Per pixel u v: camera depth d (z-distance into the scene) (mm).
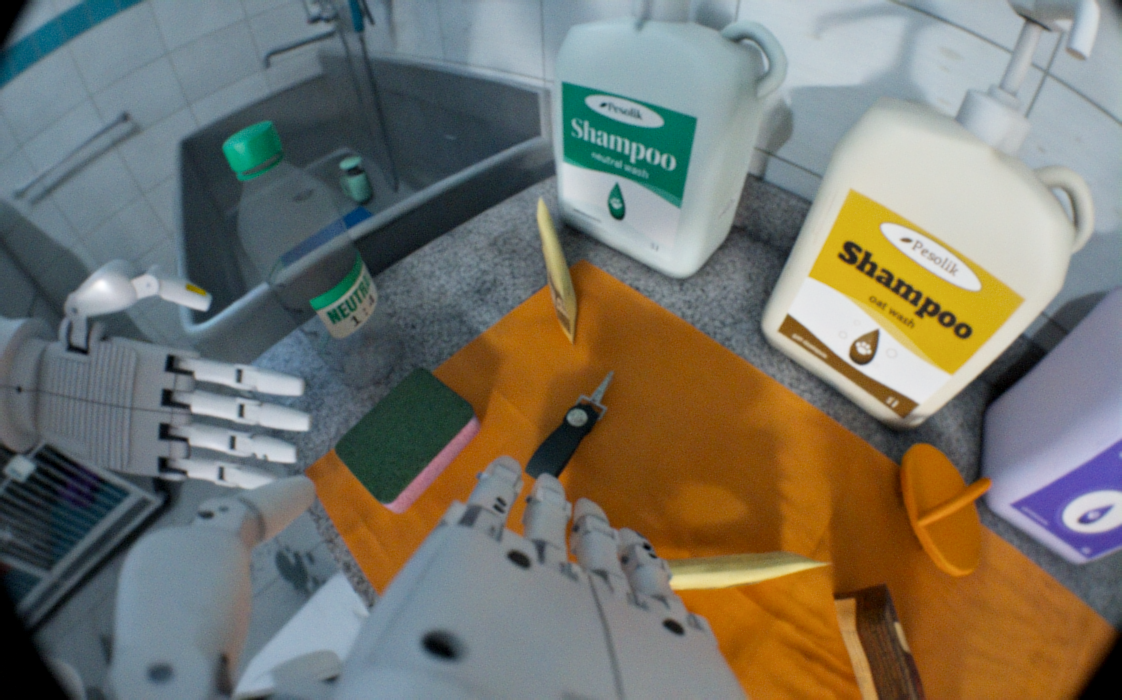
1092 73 119
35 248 606
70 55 470
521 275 414
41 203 580
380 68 857
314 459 275
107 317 930
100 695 409
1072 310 216
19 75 350
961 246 177
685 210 341
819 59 303
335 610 572
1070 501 152
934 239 189
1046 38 138
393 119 992
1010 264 155
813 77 319
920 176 180
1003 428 235
